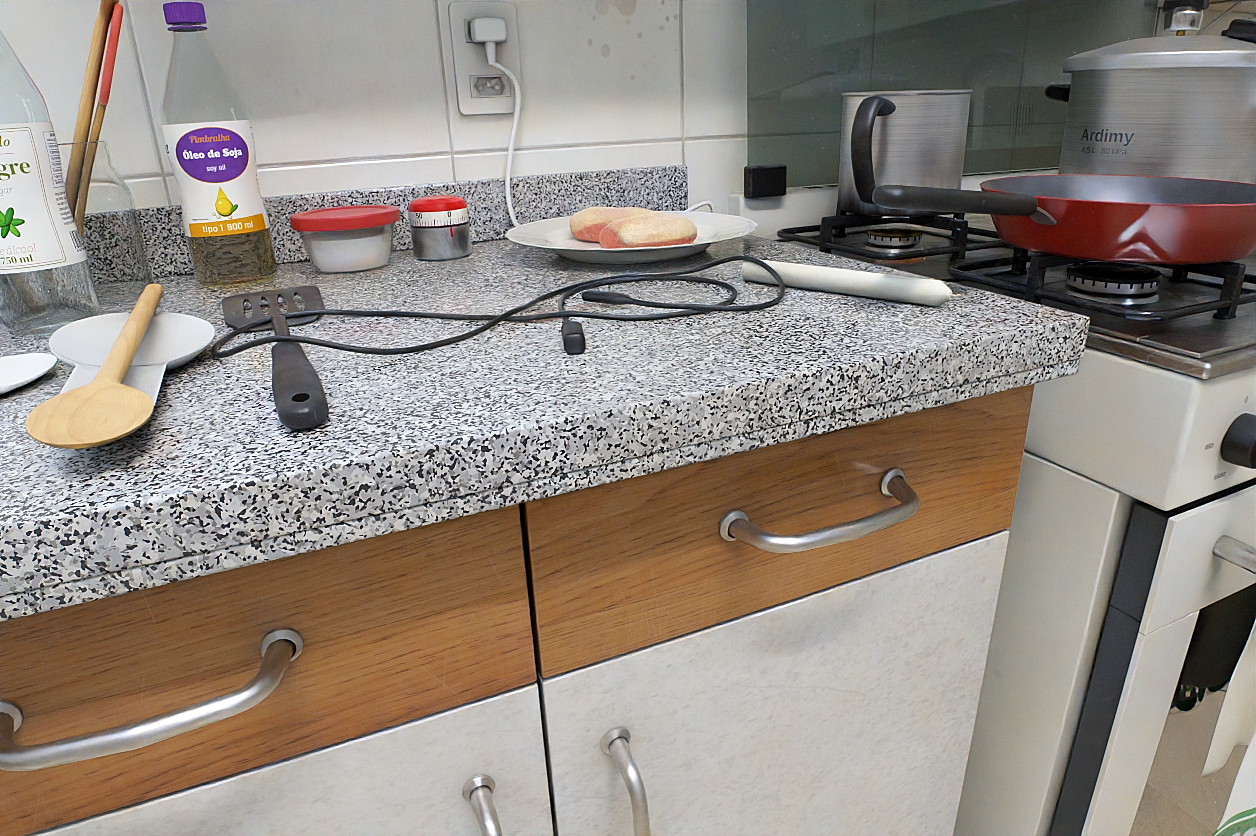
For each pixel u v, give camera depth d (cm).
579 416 39.0
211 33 75.9
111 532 31.7
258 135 80.6
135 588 32.9
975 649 65.3
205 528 33.2
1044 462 63.5
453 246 81.0
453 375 45.7
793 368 44.6
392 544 40.3
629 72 94.4
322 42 80.1
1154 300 65.3
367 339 53.8
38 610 31.5
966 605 62.7
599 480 40.7
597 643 48.1
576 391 42.3
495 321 54.5
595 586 46.6
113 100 74.3
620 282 67.5
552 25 88.9
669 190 99.5
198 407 42.2
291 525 34.8
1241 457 53.5
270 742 41.2
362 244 75.3
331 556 39.2
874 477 53.3
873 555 55.9
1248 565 55.8
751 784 59.0
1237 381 52.8
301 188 83.9
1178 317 56.4
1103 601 62.1
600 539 45.6
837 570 54.9
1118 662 61.9
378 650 42.0
